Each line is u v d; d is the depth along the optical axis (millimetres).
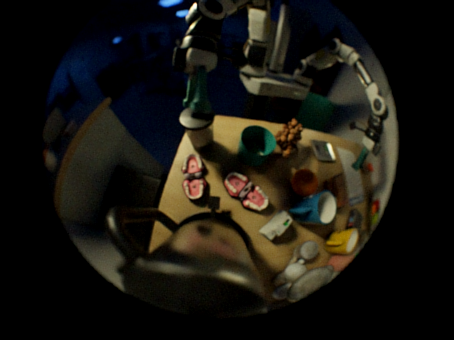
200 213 197
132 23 1593
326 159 276
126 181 324
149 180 339
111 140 365
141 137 1281
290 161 295
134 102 1914
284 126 279
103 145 316
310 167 277
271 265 121
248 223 198
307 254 86
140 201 286
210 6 84
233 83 2276
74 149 153
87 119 211
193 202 229
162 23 3092
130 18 1185
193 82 190
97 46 917
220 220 169
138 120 1509
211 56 131
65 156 104
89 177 223
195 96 145
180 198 233
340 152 304
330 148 309
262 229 180
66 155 110
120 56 4293
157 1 904
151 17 1976
